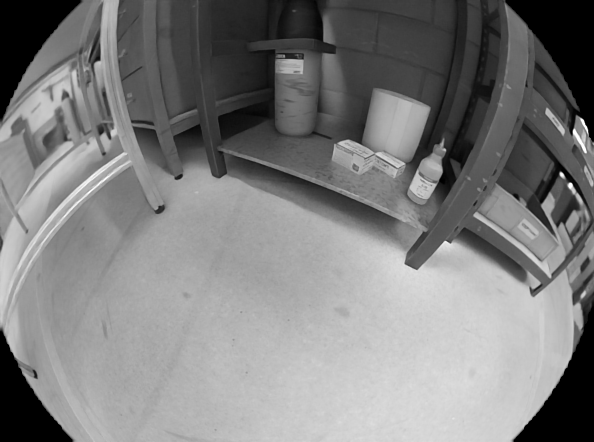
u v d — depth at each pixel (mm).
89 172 716
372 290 367
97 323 247
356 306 344
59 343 149
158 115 415
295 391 236
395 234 471
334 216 506
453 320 302
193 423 168
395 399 210
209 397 212
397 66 524
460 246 446
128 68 329
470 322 289
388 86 610
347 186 413
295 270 396
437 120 532
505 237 318
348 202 547
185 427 157
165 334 278
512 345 198
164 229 452
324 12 468
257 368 261
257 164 669
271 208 517
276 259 412
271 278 382
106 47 118
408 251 419
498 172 257
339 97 765
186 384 221
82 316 240
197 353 266
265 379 249
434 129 562
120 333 252
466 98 431
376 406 206
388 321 320
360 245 445
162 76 371
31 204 532
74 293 271
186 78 446
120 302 299
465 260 412
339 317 330
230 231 459
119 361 209
